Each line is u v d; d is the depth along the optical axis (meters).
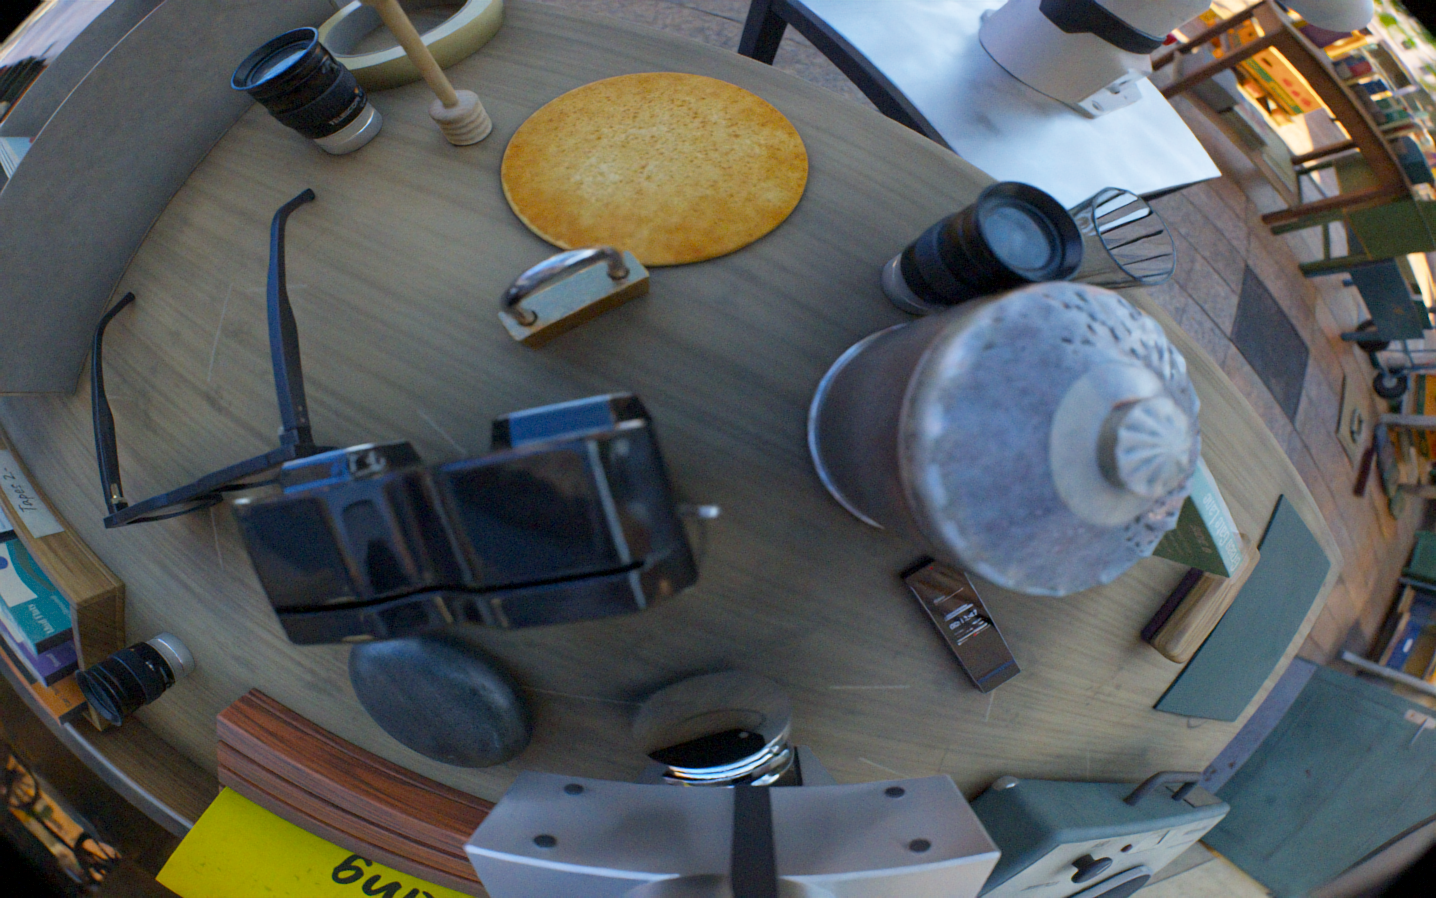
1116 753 0.244
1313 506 0.251
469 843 0.085
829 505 0.199
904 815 0.105
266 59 0.090
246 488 0.156
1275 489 0.239
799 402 0.194
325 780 0.148
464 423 0.182
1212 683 0.247
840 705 0.209
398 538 0.097
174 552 0.167
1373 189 0.535
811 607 0.202
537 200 0.173
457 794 0.189
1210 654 0.240
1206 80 0.752
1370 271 0.809
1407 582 1.556
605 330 0.184
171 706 0.169
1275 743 0.977
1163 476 0.087
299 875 0.114
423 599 0.098
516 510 0.093
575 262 0.126
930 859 0.082
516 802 0.111
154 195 0.134
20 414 0.137
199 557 0.170
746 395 0.192
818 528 0.200
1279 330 1.146
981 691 0.210
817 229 0.189
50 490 0.148
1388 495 1.364
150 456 0.162
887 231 0.192
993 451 0.102
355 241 0.169
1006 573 0.108
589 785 0.126
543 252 0.179
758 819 0.107
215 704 0.174
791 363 0.193
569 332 0.183
